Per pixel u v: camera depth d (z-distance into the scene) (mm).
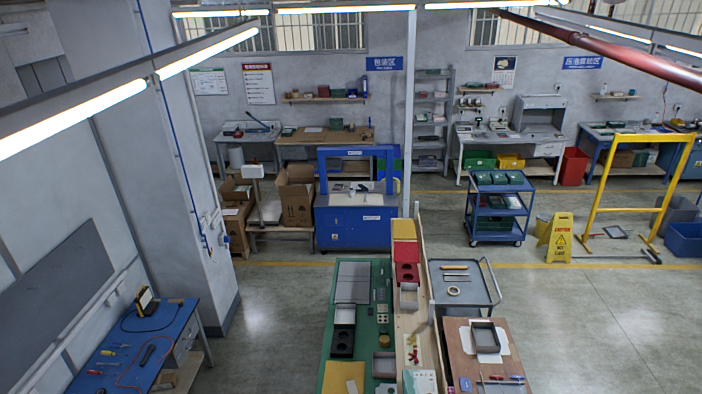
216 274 3798
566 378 3465
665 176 6341
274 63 6503
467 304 3118
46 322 2478
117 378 2697
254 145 7247
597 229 5385
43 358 2478
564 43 6183
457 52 6261
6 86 4044
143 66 1158
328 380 2604
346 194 4927
